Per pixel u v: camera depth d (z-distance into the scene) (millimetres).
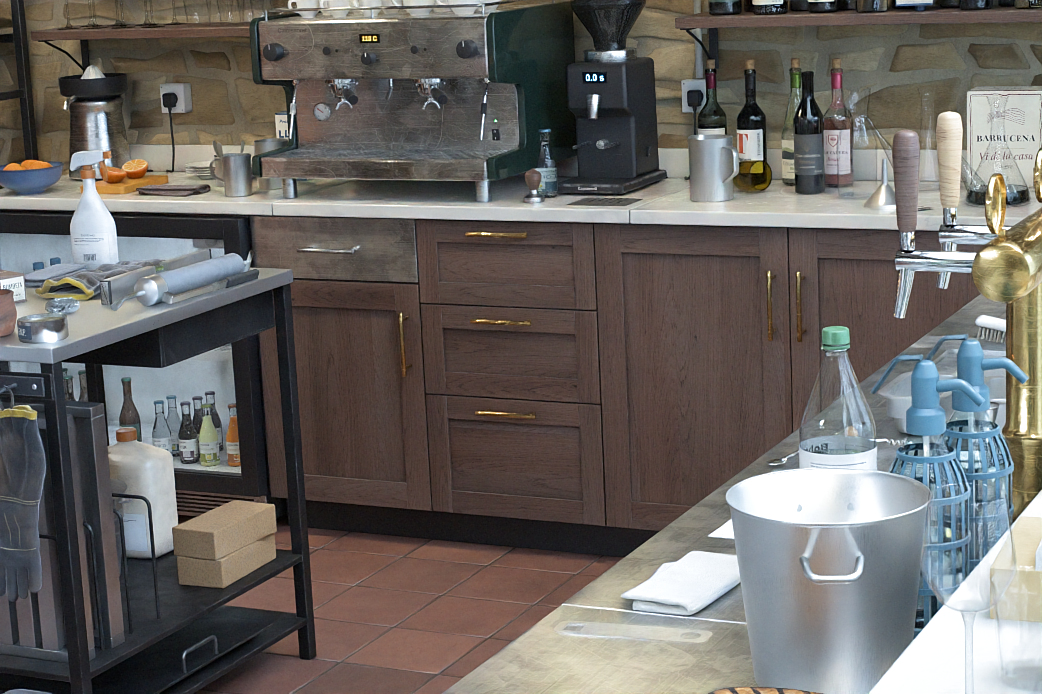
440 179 5576
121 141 6446
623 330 5422
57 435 4122
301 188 6030
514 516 5666
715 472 5402
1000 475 2440
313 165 5730
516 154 5609
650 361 5417
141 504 4936
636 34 5856
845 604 2176
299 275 5800
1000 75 5466
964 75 5507
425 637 5107
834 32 5622
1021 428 2709
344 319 5777
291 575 5628
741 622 2478
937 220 5003
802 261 5183
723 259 5277
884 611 2191
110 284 4495
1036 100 5257
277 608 5372
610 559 5631
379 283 5699
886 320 5131
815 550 2161
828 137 5512
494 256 5545
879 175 5616
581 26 5923
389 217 5626
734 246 5250
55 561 4305
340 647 5069
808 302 5197
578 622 2498
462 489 5727
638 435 5473
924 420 2349
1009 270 2536
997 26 5437
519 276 5526
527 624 5163
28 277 4773
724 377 5339
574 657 2390
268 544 4892
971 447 2437
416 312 5668
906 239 2645
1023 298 2676
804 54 5670
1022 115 5277
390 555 5765
